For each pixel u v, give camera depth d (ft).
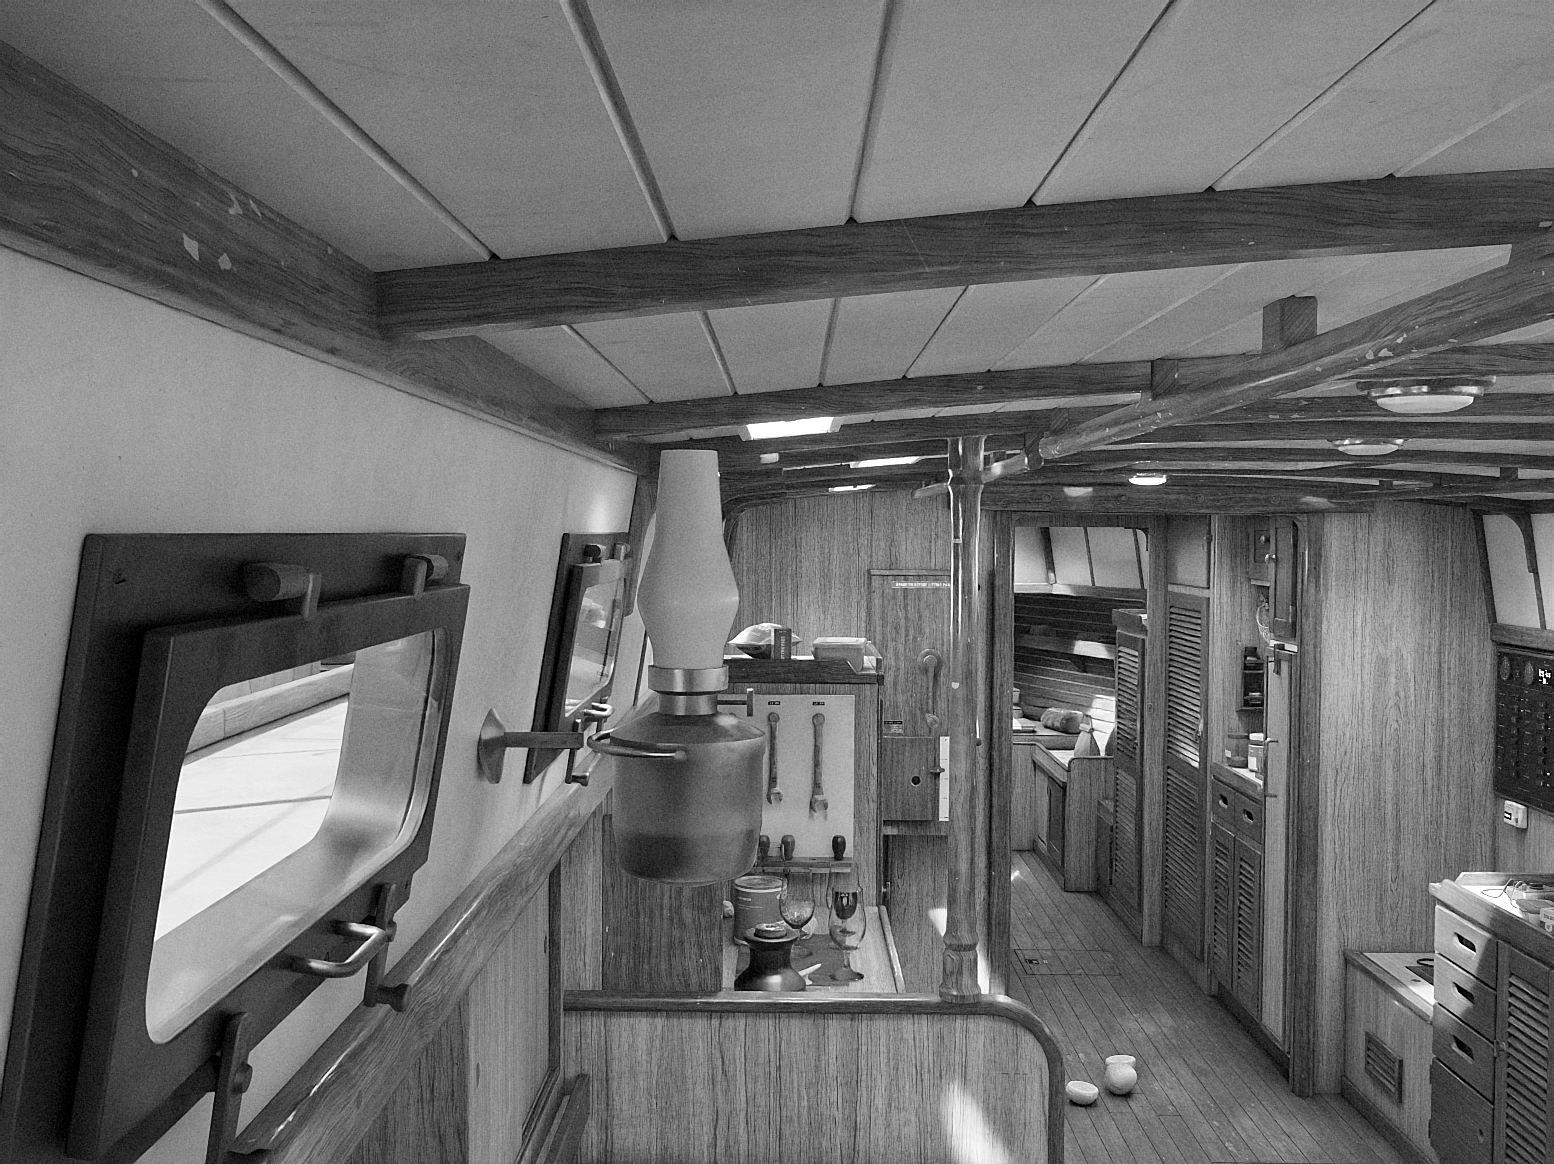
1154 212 2.043
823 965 10.143
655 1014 6.920
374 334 2.048
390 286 2.056
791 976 8.966
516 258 2.054
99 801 1.490
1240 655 18.536
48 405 1.305
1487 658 15.537
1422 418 7.324
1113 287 2.865
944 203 1.974
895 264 2.048
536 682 4.323
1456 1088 12.927
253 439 1.802
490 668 3.575
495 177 1.613
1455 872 15.612
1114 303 3.091
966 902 6.860
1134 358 4.246
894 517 15.549
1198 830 19.216
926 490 12.956
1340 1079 15.694
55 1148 1.523
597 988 6.992
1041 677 29.889
